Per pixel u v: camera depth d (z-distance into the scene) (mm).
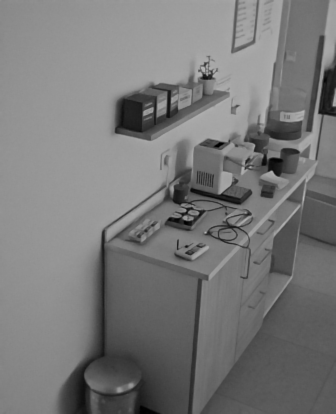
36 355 2577
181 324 2777
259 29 3907
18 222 2269
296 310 4012
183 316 2756
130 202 2972
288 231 4062
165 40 2899
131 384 2796
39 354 2595
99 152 2632
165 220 3030
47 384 2705
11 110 2096
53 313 2614
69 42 2282
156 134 2665
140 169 2982
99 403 2796
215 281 2790
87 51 2390
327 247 4765
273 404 3254
